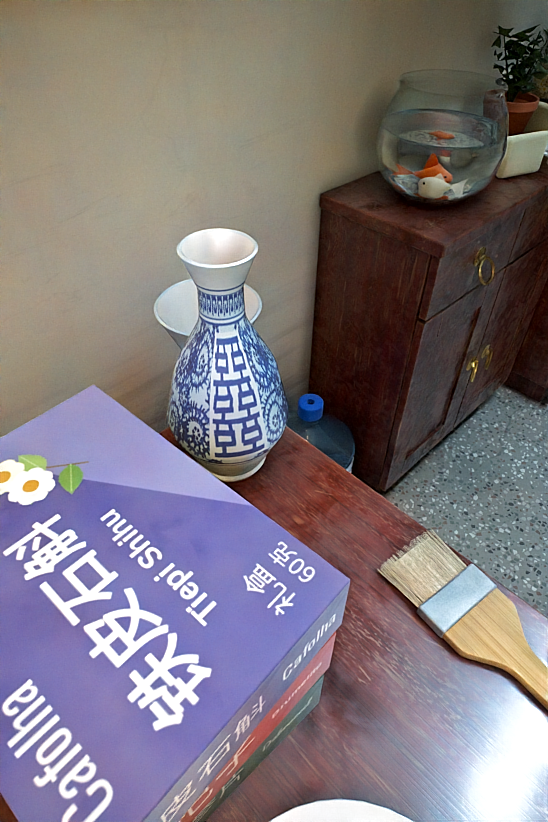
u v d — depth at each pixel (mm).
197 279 443
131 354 962
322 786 395
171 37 731
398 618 488
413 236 987
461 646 460
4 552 336
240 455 530
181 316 884
